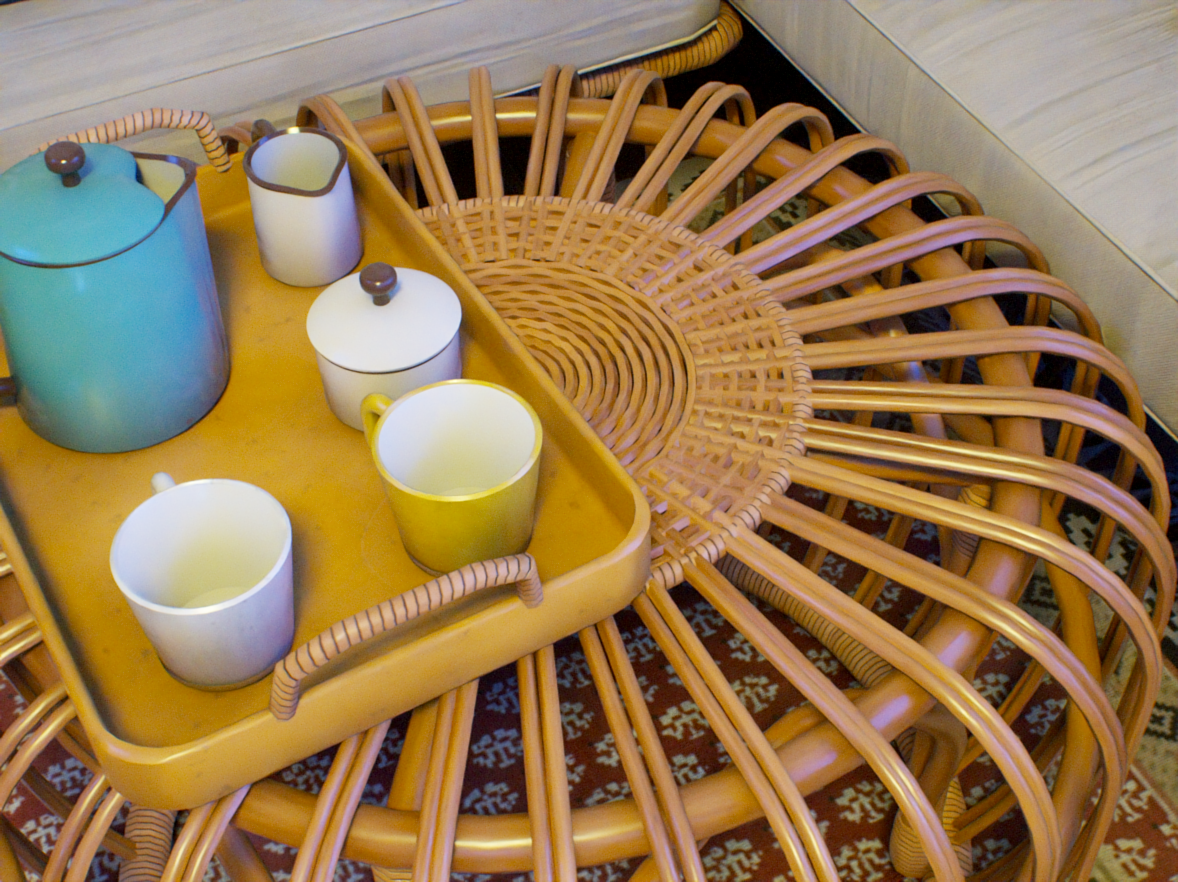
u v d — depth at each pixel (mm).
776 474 894
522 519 822
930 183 1062
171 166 885
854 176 1079
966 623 838
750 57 1953
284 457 902
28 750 804
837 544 861
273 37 1202
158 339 874
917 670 807
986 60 1146
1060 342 962
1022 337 959
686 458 904
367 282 870
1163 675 1348
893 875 1238
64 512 881
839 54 1244
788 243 1020
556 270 1015
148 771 741
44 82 1169
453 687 802
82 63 1180
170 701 799
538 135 1100
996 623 828
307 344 961
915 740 1110
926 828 772
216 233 1030
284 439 911
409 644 773
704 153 1125
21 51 1186
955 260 1021
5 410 933
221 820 768
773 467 898
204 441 912
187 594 828
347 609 832
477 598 834
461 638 781
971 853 1228
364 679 765
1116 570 1421
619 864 1251
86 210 838
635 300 996
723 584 846
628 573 816
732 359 956
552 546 855
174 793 753
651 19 1313
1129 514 893
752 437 913
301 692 759
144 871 1223
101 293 842
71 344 858
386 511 874
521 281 1006
